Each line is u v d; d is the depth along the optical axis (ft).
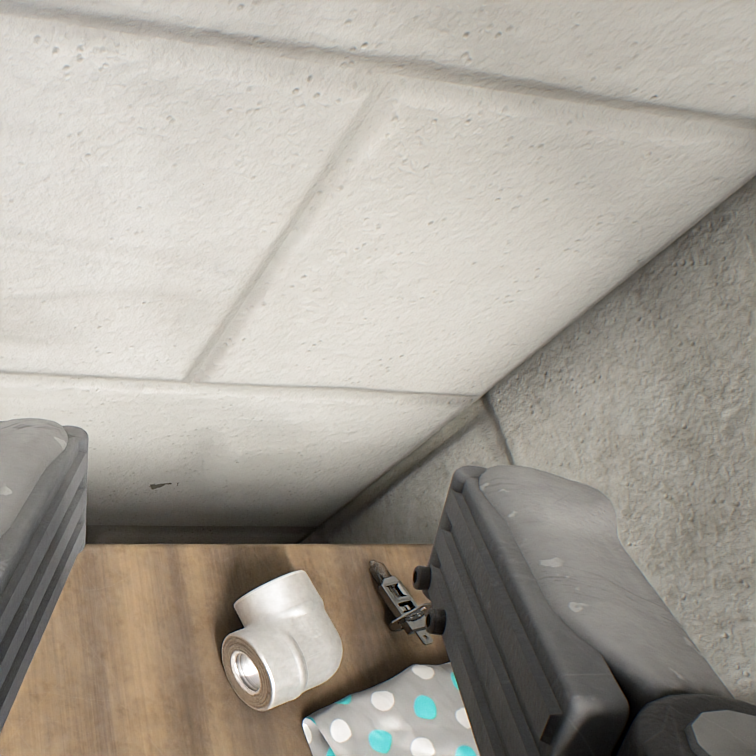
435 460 1.886
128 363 1.499
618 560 0.227
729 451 1.263
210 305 1.369
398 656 1.417
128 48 0.941
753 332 1.232
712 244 1.291
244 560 1.430
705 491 1.298
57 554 0.271
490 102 1.055
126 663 1.302
